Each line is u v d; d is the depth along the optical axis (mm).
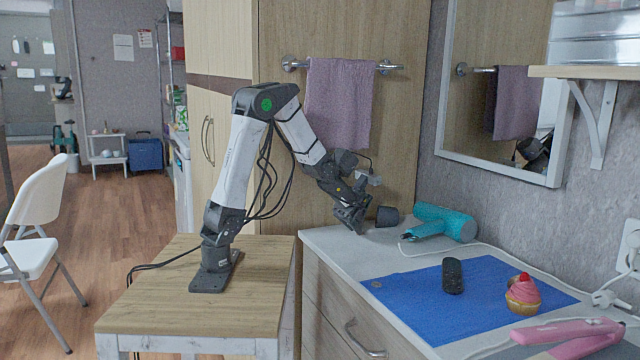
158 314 774
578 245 969
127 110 5275
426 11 1317
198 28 1774
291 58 1158
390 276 988
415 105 1383
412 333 778
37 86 7609
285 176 1247
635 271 854
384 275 995
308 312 1270
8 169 3287
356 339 1004
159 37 5233
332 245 1156
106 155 4929
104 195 4376
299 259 1335
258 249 1063
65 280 2648
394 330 852
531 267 1046
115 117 5237
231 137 913
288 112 957
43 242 2150
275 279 914
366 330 957
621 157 870
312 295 1231
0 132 3209
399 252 1124
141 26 5122
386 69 1224
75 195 4349
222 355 2000
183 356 1213
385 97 1328
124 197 4329
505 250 1159
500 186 1156
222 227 894
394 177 1417
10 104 7505
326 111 1165
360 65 1172
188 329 736
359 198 1161
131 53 5145
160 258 998
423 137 1433
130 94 5247
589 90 917
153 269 943
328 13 1184
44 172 1798
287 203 1270
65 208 3953
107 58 5051
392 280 970
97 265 2856
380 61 1287
